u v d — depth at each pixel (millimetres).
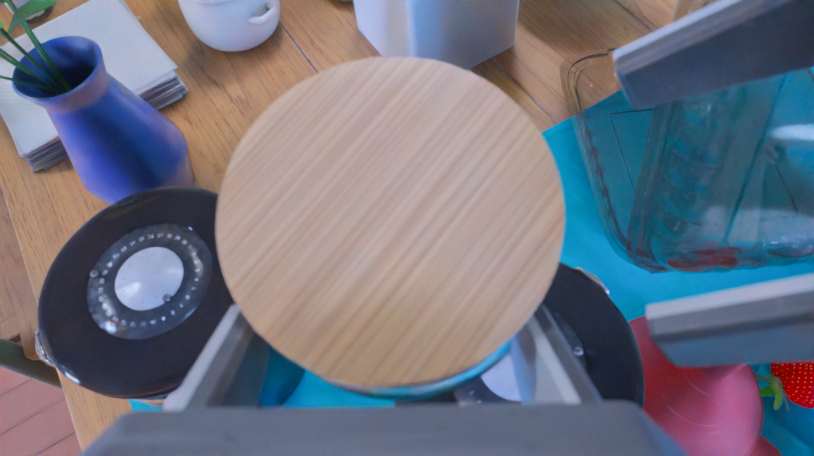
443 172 151
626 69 164
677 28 156
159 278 303
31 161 519
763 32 148
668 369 359
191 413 96
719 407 345
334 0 630
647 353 379
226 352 134
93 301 300
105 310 297
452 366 135
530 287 140
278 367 366
